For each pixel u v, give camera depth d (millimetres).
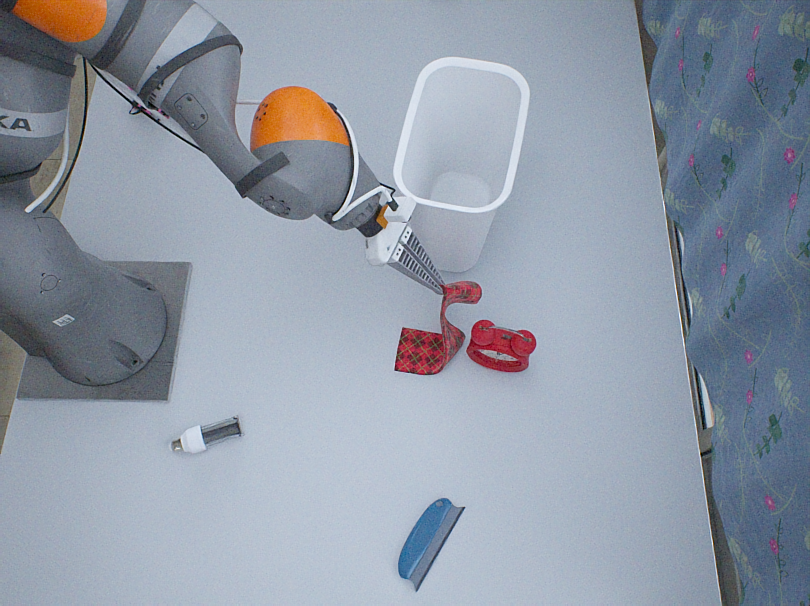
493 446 1198
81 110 2506
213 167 1439
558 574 1114
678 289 2096
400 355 1260
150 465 1197
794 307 935
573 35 1560
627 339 1270
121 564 1134
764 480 990
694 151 1234
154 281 1320
